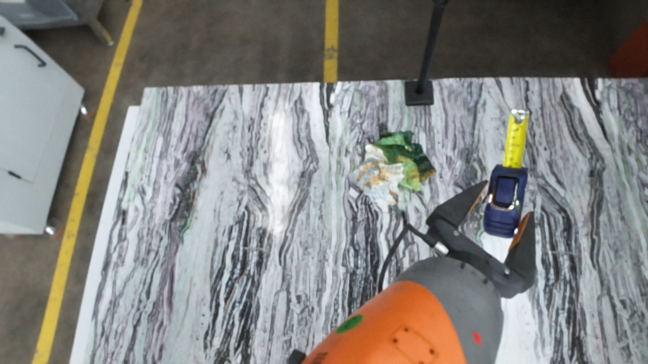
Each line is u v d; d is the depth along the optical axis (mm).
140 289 740
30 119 1439
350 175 786
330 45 1831
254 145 834
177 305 722
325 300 700
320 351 266
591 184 731
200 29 1951
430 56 715
